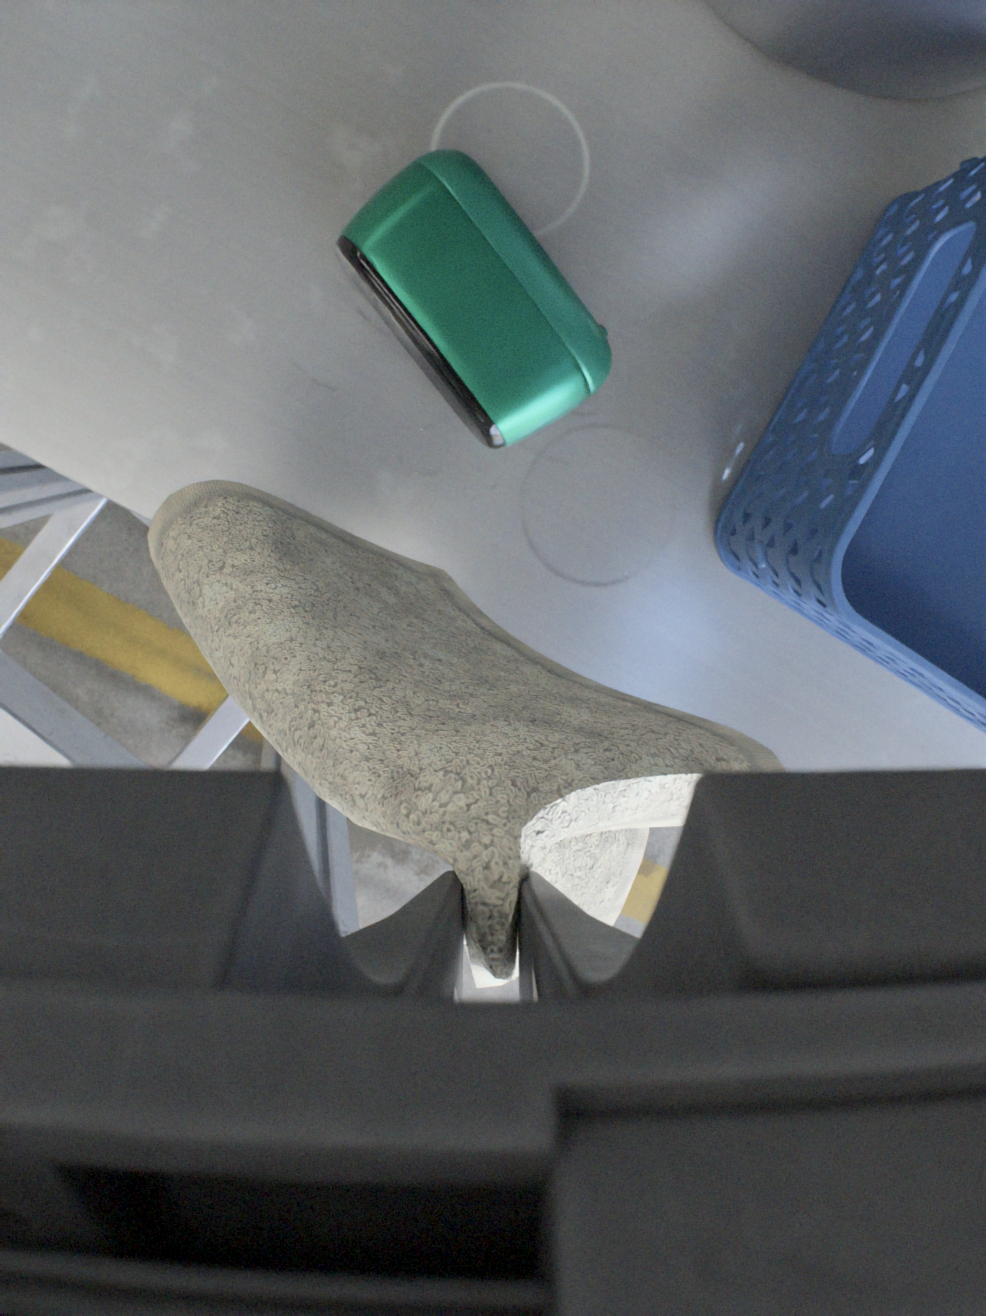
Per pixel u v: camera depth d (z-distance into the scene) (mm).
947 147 401
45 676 1246
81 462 367
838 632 426
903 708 454
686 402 405
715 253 394
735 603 427
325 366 376
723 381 406
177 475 375
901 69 347
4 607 1088
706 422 408
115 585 1239
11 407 358
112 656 1257
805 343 409
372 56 354
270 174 357
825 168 394
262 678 183
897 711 453
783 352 408
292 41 347
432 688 182
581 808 146
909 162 400
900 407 306
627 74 372
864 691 448
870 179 398
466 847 139
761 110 384
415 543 397
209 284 362
